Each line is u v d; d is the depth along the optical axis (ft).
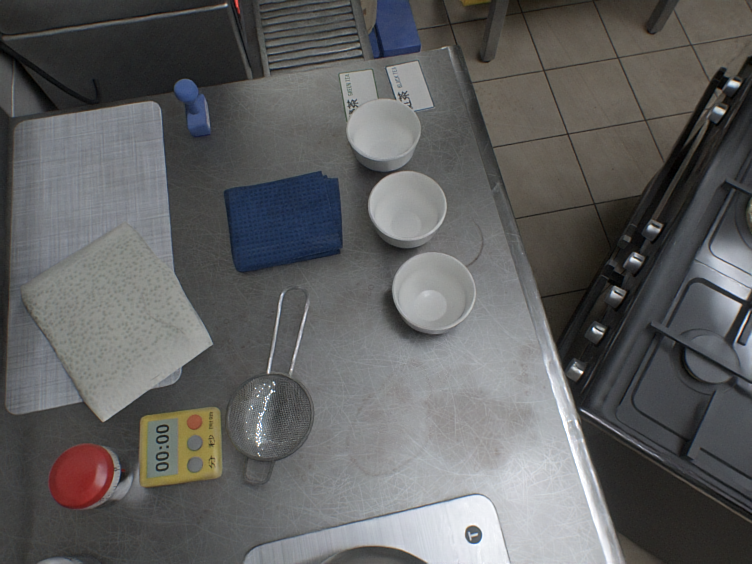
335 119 2.579
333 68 2.682
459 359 2.181
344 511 1.992
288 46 3.594
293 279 2.303
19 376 2.158
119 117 2.575
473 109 2.593
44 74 2.551
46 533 1.974
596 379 2.672
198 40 2.798
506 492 2.010
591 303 3.361
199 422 2.029
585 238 5.442
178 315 2.142
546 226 5.489
